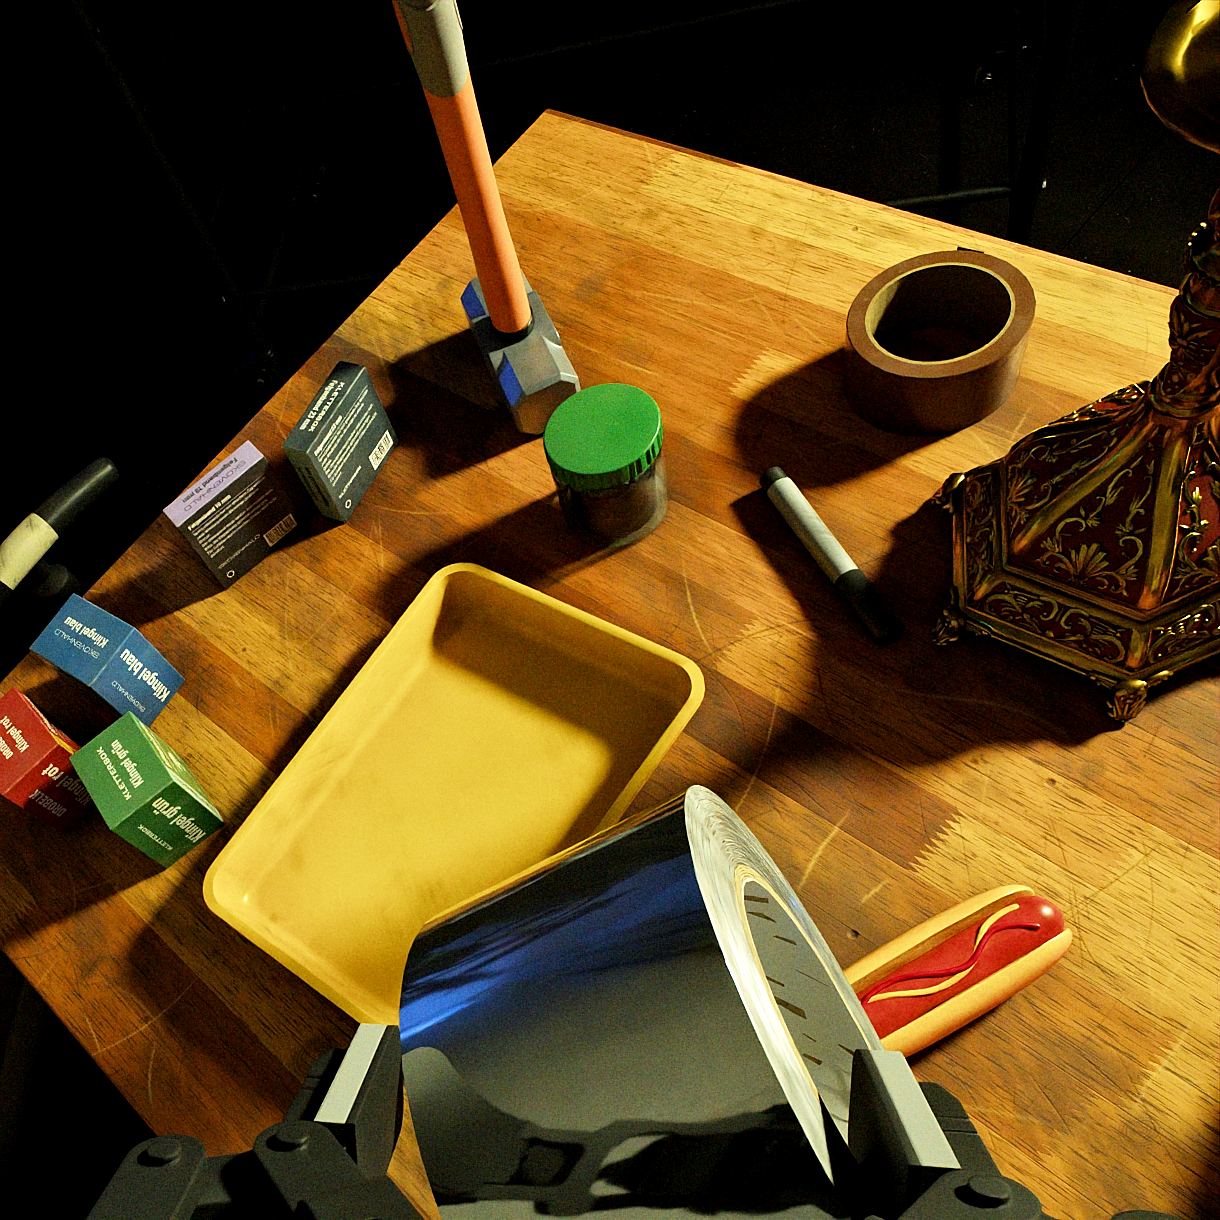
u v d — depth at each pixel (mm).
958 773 566
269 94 2464
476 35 2300
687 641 648
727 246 757
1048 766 553
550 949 199
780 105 1934
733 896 205
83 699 789
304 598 758
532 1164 185
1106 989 506
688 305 748
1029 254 674
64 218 2540
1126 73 1718
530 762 648
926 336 676
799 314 714
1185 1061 485
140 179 2500
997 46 1723
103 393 2242
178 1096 641
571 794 631
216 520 735
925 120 1813
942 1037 504
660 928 186
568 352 766
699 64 2043
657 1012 179
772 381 700
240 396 2101
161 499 2061
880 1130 169
